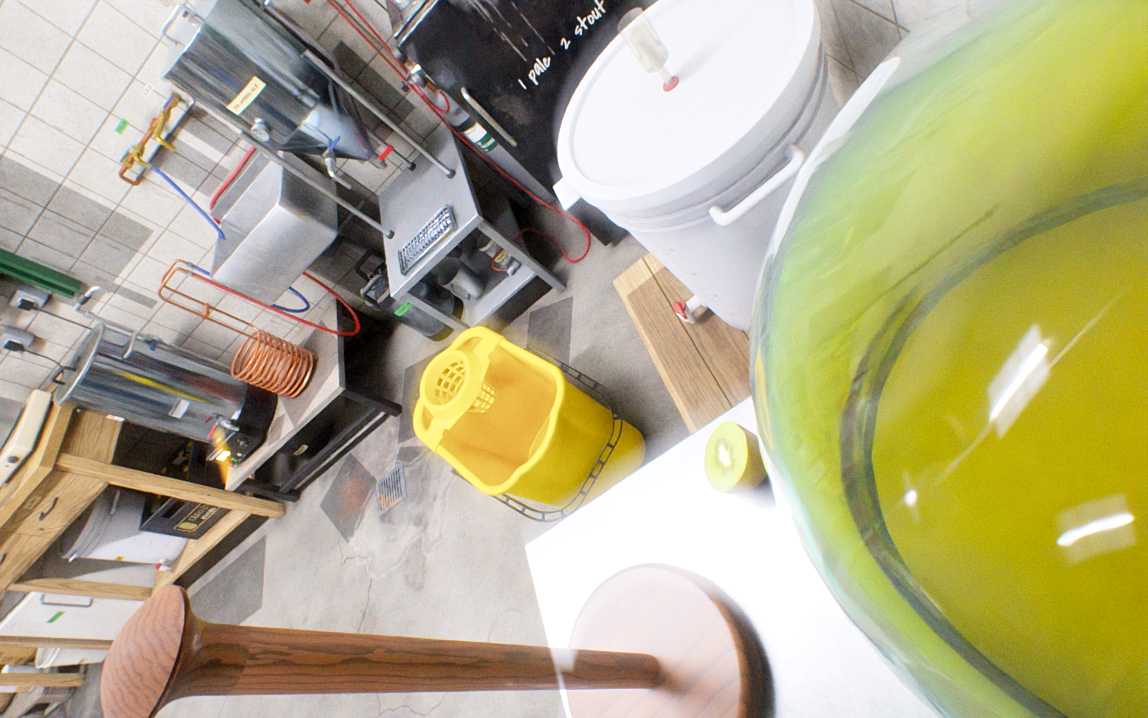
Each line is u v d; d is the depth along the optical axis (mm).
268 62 1468
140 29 1675
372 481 2289
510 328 2136
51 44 1642
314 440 2561
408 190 2060
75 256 2091
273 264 1889
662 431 1560
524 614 1599
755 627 412
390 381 2500
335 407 2705
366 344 2762
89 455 2130
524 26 1368
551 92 1502
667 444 1534
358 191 2220
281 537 2542
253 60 1448
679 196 640
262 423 2313
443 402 1579
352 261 2436
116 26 1654
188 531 2644
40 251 2043
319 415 2604
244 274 1885
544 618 521
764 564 425
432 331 2324
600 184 699
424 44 1335
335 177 1569
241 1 1409
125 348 2002
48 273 2077
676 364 1043
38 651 3106
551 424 1219
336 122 1655
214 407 2192
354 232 2341
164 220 2089
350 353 2668
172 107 1798
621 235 1966
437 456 2102
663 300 1121
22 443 2036
